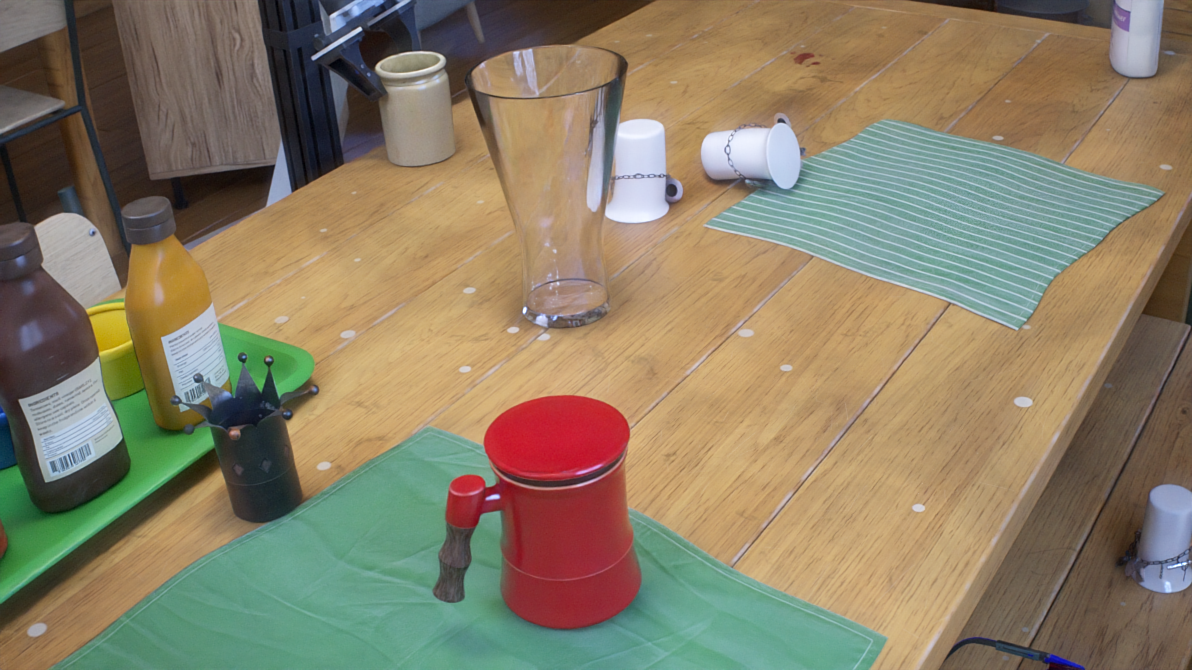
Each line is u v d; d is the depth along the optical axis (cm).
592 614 79.9
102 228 311.0
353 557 88.4
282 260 128.2
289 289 122.8
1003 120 147.0
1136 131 142.6
